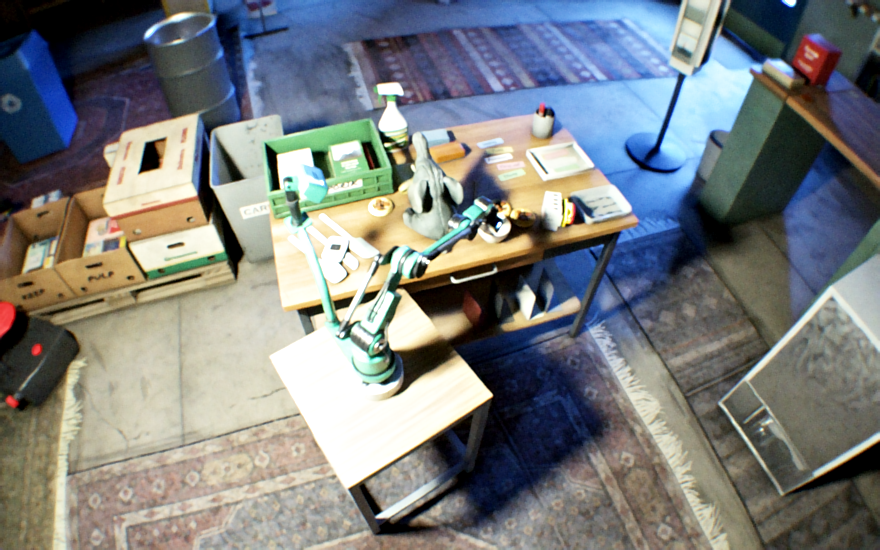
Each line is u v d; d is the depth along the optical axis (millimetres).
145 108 3506
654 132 3171
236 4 4759
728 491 1713
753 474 1741
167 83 2839
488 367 2111
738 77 3740
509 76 3596
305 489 1791
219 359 2151
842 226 2620
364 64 3742
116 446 1876
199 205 2029
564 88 3502
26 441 1857
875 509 1566
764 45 3979
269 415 1986
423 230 1505
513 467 1835
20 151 3086
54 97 3088
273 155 1749
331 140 1776
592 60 3788
